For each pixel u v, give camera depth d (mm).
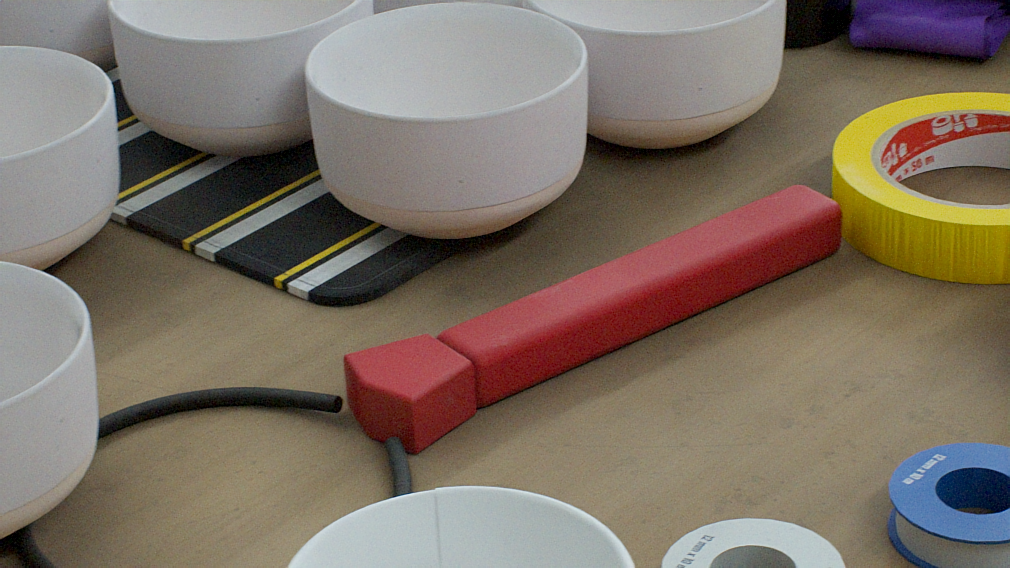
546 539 681
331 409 867
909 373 881
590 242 973
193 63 992
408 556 688
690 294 912
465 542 689
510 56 1009
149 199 1010
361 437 861
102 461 855
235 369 903
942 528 775
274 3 1085
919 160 1006
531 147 934
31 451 776
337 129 938
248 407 881
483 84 1018
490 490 683
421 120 918
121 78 1031
